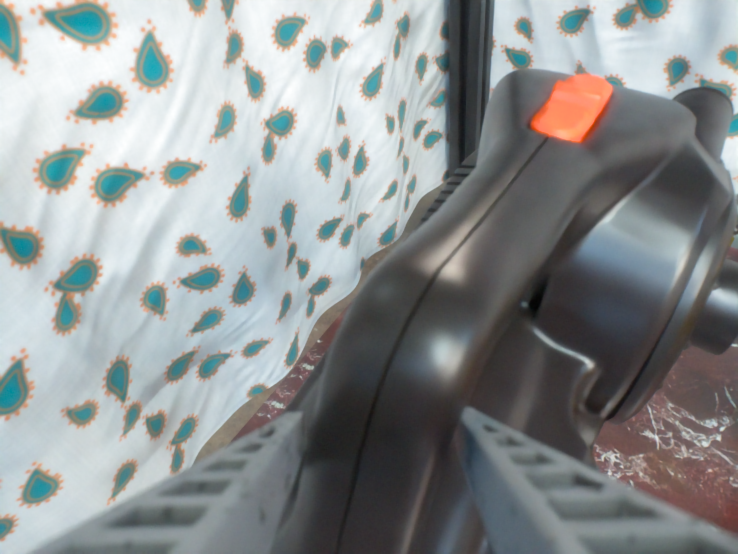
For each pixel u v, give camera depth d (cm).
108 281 41.5
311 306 66.4
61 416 40.2
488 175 12.8
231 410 60.4
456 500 14.1
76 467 42.7
